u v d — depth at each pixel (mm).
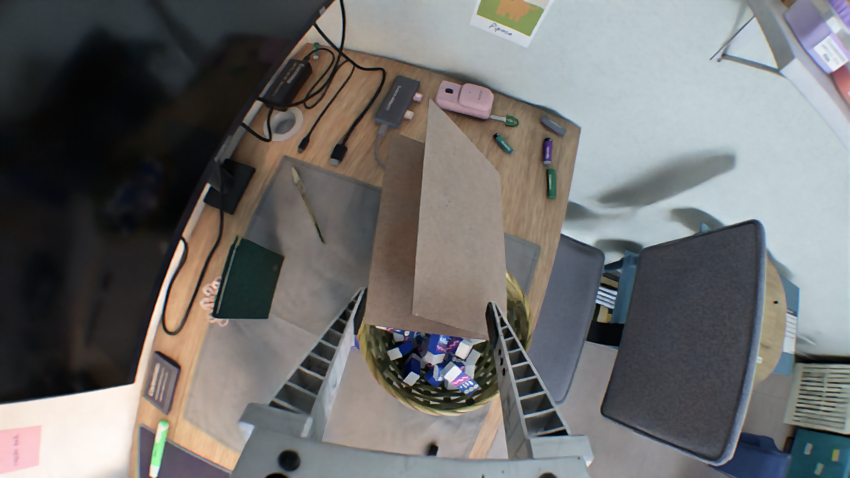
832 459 622
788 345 518
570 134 538
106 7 96
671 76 352
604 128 528
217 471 366
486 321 186
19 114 71
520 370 139
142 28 131
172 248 246
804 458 823
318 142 506
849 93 92
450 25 442
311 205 479
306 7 292
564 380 702
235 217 468
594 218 877
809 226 408
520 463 72
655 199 653
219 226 463
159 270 235
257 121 511
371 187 491
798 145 294
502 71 503
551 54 426
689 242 492
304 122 514
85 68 104
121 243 182
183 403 390
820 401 864
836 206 314
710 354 360
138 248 202
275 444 69
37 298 108
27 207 93
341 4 421
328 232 470
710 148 428
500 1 367
